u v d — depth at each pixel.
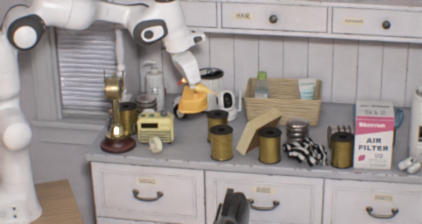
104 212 3.155
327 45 3.319
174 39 2.783
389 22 2.911
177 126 3.242
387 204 2.930
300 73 3.386
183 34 2.787
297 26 3.003
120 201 3.123
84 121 3.784
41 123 3.789
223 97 3.245
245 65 3.415
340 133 2.931
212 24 3.058
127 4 3.086
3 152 2.732
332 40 3.308
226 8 3.025
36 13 2.609
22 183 2.806
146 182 3.069
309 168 2.922
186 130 3.210
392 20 2.930
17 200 2.810
